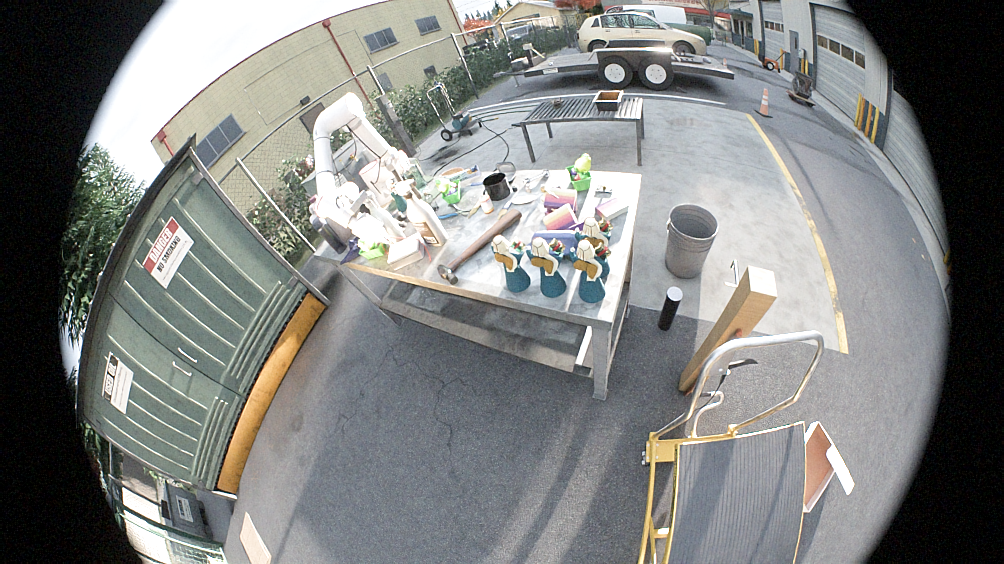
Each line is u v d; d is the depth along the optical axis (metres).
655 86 3.431
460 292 0.816
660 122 2.723
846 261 0.957
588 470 1.087
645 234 1.780
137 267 0.648
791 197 1.477
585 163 0.831
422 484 1.252
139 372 0.644
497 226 0.863
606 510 0.944
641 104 2.075
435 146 4.251
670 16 6.327
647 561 0.718
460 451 1.322
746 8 4.600
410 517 1.142
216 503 1.327
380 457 1.408
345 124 0.869
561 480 1.097
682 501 0.460
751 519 0.336
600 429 1.186
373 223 0.882
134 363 0.601
